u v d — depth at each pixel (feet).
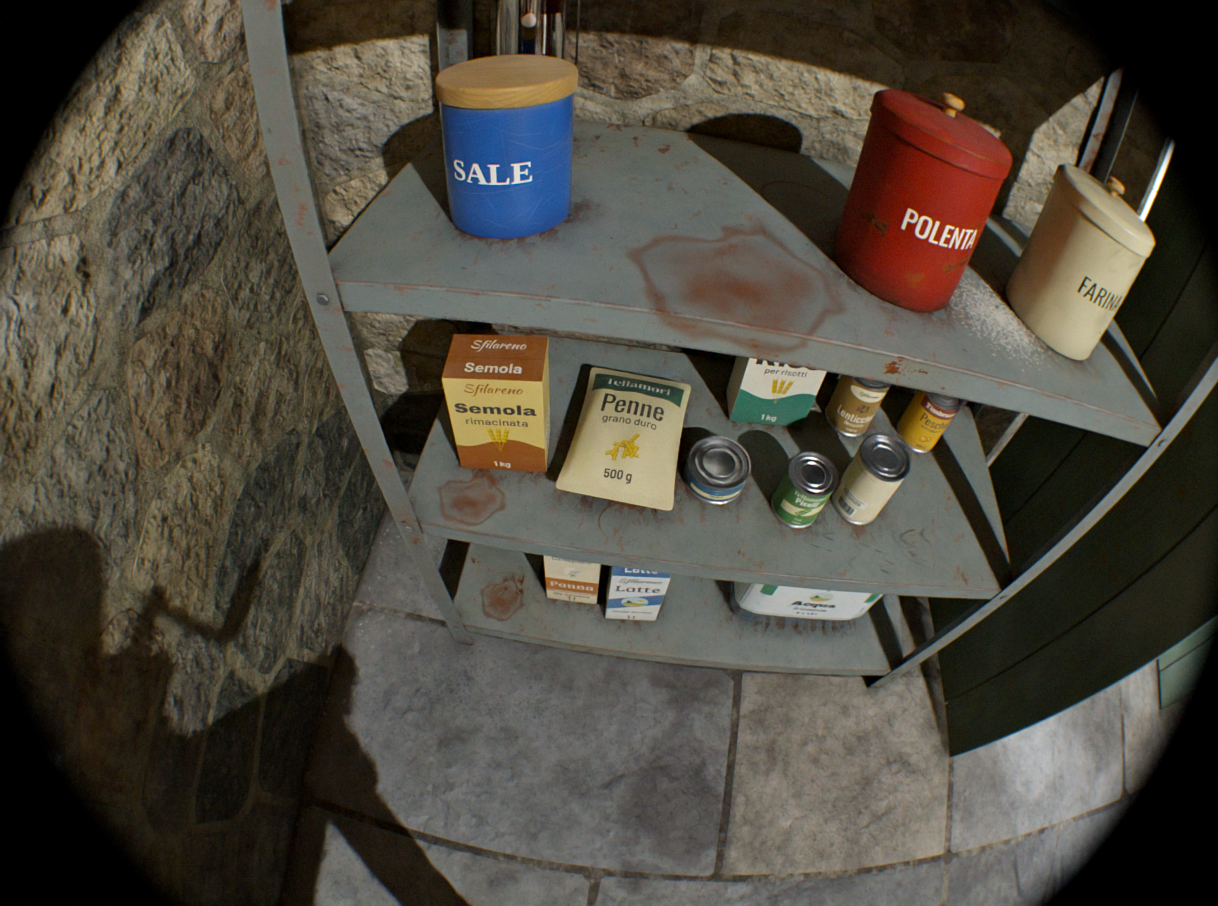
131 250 1.381
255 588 2.522
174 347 1.746
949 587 2.299
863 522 2.484
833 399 2.796
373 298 1.451
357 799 2.918
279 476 2.706
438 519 2.414
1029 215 2.045
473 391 2.186
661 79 1.991
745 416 2.797
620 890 2.702
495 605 3.473
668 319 1.393
